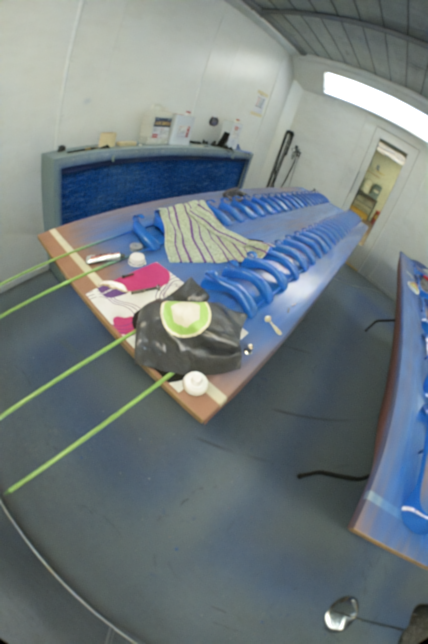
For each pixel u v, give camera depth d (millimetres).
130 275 651
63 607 273
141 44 861
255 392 1388
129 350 503
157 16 711
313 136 2495
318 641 322
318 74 1767
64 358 1214
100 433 1006
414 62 673
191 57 1171
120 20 618
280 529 841
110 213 886
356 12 492
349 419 1377
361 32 691
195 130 1839
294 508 931
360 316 2248
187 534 770
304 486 1025
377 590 507
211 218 931
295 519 886
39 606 207
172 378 479
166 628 384
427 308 1136
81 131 1136
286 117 2501
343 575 624
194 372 471
